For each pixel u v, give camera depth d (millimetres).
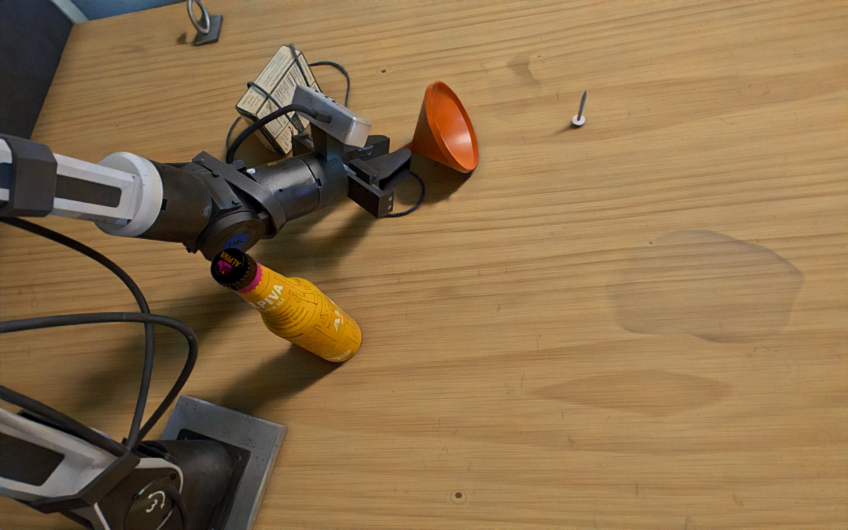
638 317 454
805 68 524
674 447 406
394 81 632
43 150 235
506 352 465
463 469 431
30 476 264
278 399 490
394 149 588
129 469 299
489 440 436
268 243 569
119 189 278
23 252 639
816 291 433
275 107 558
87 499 280
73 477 291
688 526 383
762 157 493
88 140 702
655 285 463
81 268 609
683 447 405
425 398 462
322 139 423
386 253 533
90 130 710
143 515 331
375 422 462
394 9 687
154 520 343
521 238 509
